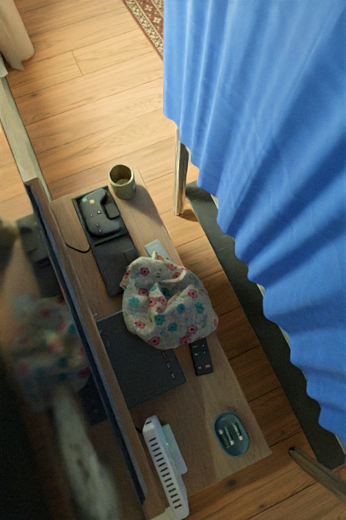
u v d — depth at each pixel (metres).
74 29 1.990
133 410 0.876
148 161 1.754
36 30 1.986
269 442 1.400
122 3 2.047
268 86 0.472
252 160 0.581
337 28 0.321
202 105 0.708
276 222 0.605
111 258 0.976
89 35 1.978
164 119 1.825
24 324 0.318
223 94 0.589
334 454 1.181
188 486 0.830
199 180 0.896
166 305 0.887
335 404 0.655
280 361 1.265
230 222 0.814
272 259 0.673
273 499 1.344
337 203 0.424
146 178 1.728
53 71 1.906
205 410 0.877
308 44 0.363
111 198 1.027
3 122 1.521
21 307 0.329
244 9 0.443
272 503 1.340
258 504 1.339
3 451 0.202
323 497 1.347
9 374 0.249
